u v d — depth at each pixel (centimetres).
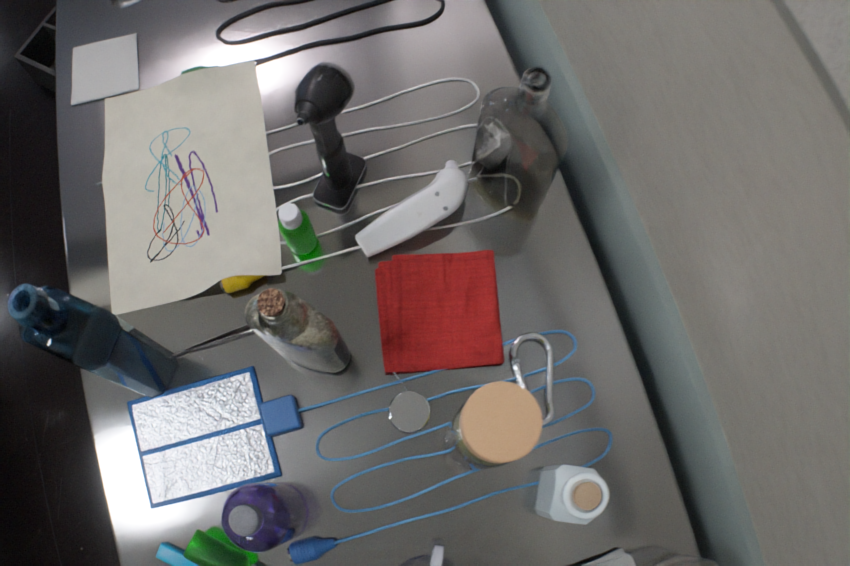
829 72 35.9
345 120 76.9
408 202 69.0
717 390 64.0
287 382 67.7
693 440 67.7
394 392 67.6
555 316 70.3
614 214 73.4
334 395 67.4
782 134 42.9
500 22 91.5
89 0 82.9
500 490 64.6
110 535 139.9
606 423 67.0
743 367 57.6
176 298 70.0
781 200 45.4
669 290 69.3
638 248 71.0
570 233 73.1
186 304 69.9
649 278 70.1
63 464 144.4
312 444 65.8
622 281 76.3
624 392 67.9
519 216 73.6
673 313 68.5
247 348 68.6
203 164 74.1
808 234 43.2
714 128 51.6
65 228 72.3
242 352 68.5
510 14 86.2
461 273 71.0
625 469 65.5
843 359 42.3
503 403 47.6
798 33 37.4
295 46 80.1
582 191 80.7
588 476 53.5
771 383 53.3
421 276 70.9
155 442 64.9
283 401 65.8
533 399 47.8
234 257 70.8
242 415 66.1
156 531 62.6
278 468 64.6
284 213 63.7
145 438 65.0
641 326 74.3
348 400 67.2
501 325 69.9
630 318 77.0
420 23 81.0
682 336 67.8
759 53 42.3
